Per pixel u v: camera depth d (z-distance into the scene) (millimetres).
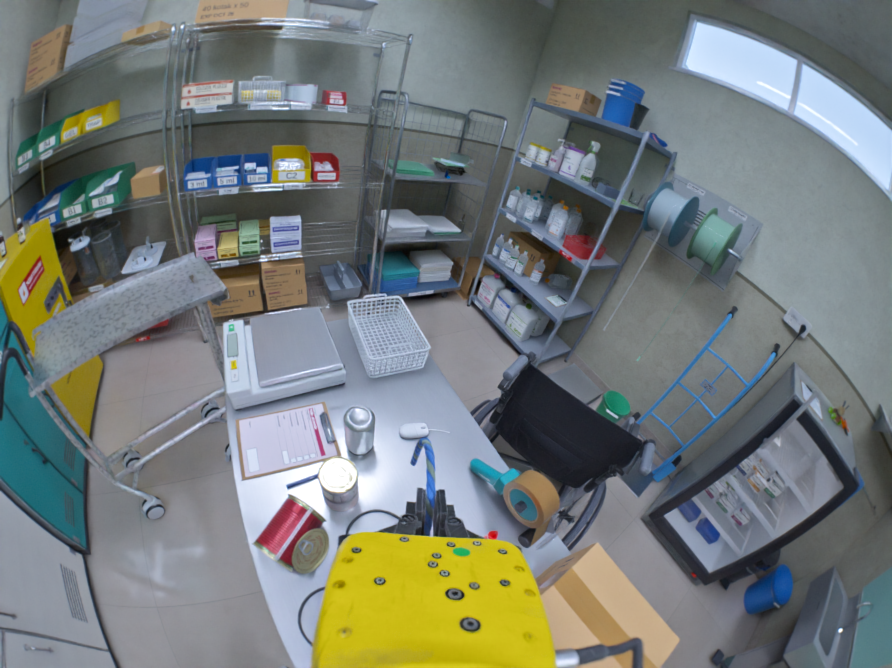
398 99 1455
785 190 979
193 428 1065
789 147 874
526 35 1856
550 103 1700
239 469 545
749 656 504
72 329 537
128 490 778
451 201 2657
